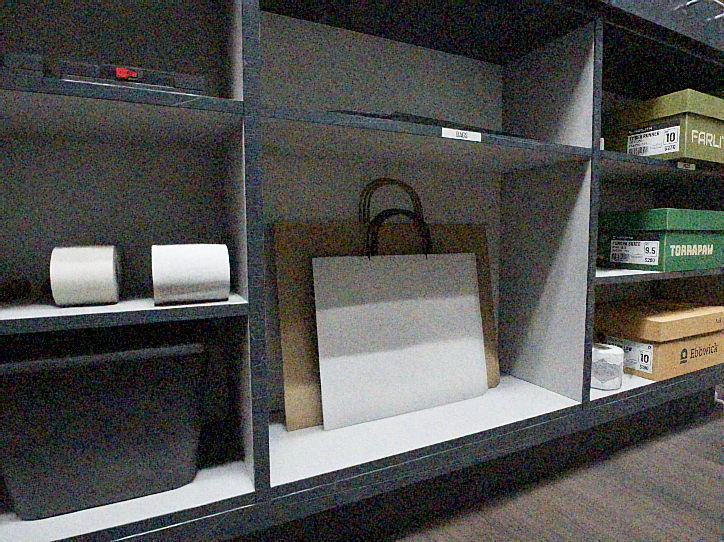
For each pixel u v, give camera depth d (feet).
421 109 2.689
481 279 2.791
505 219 2.998
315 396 2.223
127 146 1.989
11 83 1.219
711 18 2.710
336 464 1.840
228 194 1.941
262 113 1.549
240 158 1.603
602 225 3.129
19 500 1.419
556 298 2.626
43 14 1.804
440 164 2.620
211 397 2.245
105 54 1.920
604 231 3.131
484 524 2.206
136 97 1.367
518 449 2.264
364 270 2.344
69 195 1.900
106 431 1.491
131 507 1.535
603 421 2.581
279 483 1.696
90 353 1.406
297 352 2.206
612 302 3.598
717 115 2.723
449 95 2.776
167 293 1.477
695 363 3.030
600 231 3.161
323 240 2.331
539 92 2.674
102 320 1.371
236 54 1.607
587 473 2.668
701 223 2.902
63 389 1.404
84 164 1.917
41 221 1.861
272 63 2.258
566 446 2.692
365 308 2.323
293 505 1.710
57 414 1.411
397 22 2.351
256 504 1.640
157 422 1.565
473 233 2.801
